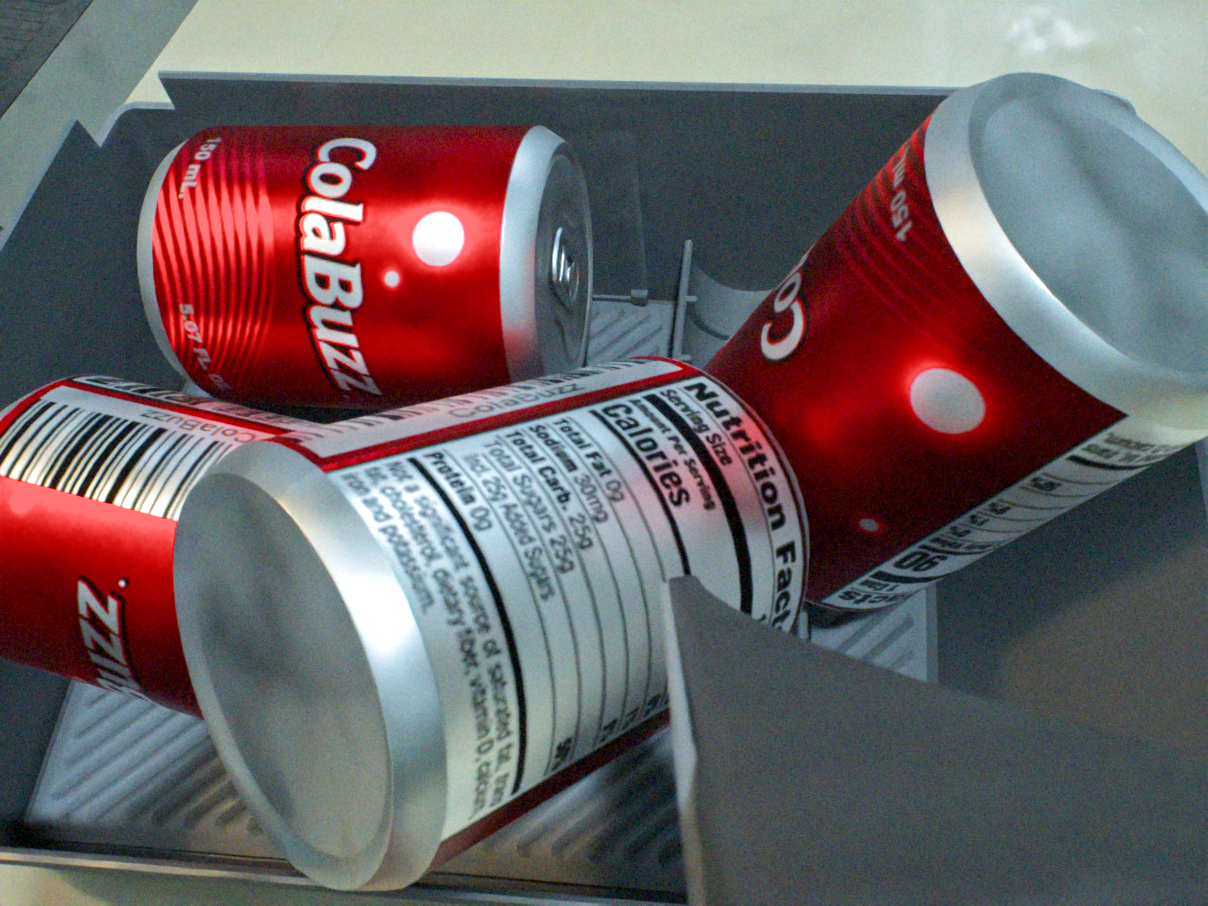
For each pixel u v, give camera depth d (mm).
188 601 160
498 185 206
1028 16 334
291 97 248
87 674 205
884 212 157
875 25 340
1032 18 333
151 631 191
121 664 198
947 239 143
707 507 159
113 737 241
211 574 153
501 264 203
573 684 137
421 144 216
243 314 217
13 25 1610
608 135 242
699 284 272
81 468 199
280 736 147
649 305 286
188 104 256
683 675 78
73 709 245
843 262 165
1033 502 164
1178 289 155
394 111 247
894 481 168
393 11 371
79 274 250
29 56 1570
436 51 357
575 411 159
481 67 351
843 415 167
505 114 242
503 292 205
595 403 163
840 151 235
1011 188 149
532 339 211
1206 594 162
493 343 210
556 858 217
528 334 210
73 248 247
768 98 227
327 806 141
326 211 211
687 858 61
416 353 215
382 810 129
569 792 223
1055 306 137
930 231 146
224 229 214
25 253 233
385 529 125
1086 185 158
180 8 1602
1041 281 138
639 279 280
